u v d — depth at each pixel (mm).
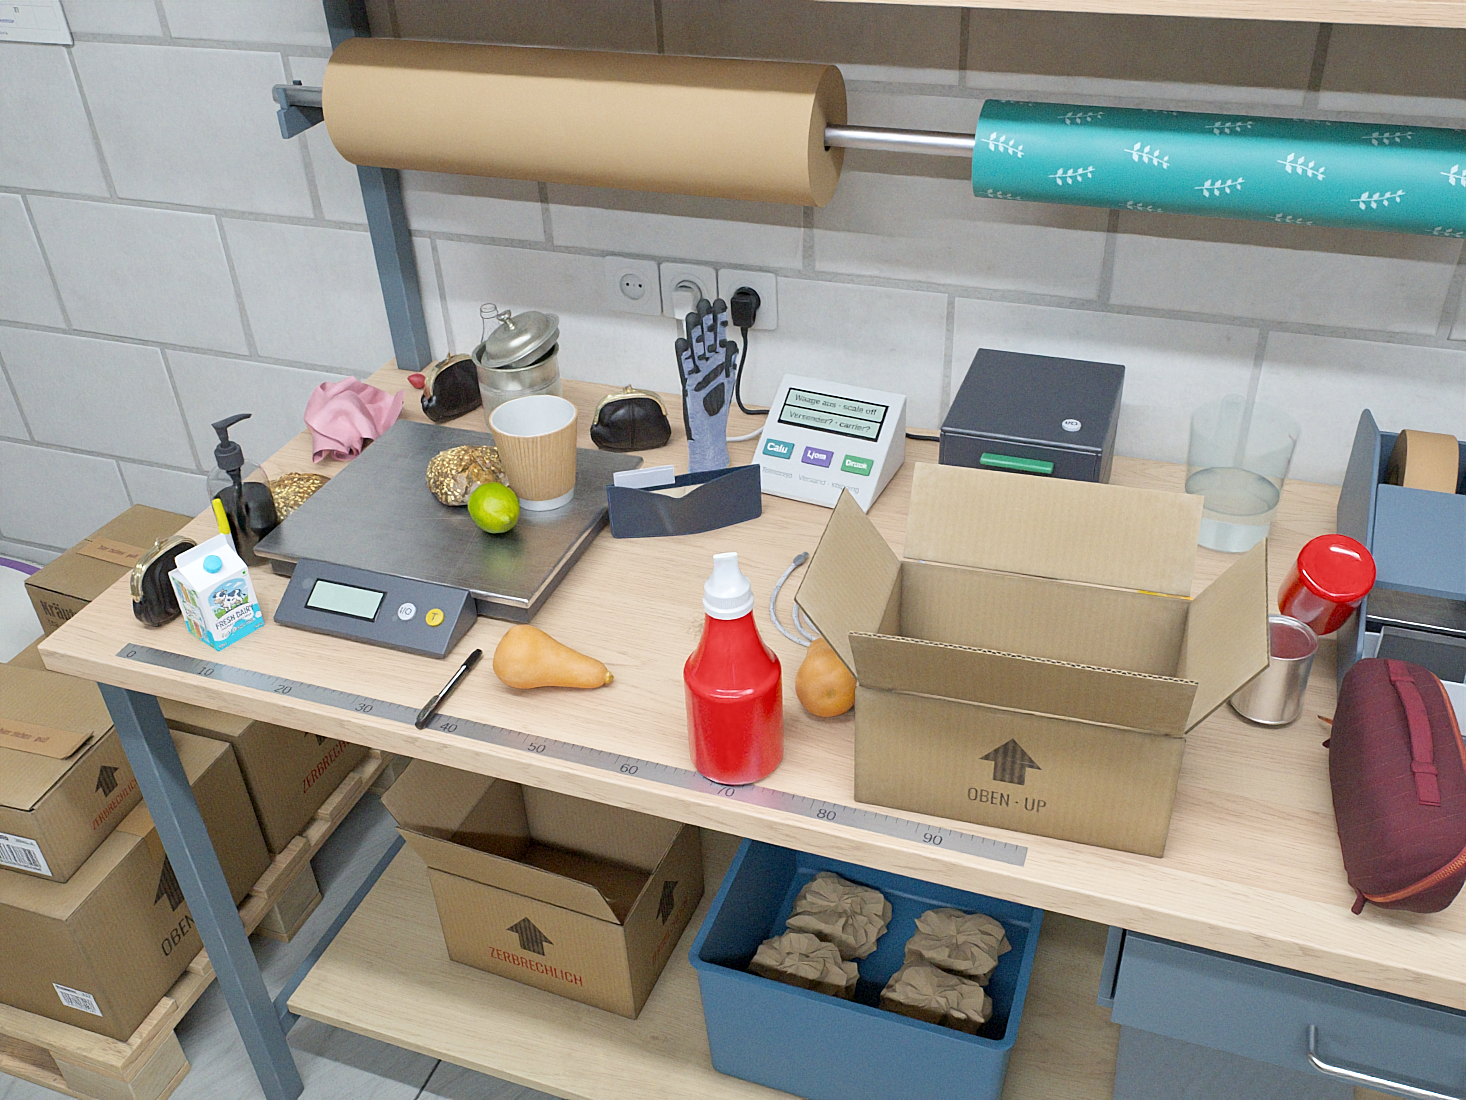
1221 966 1169
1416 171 1252
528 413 1618
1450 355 1548
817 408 1720
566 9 1681
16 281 2281
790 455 1708
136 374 2307
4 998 2005
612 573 1576
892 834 1222
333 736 1405
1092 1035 1863
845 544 1251
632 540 1631
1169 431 1718
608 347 1943
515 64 1516
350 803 2384
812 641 1416
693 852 2008
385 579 1501
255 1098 2035
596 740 1340
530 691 1406
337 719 1387
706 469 1730
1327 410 1632
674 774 1296
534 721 1367
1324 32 1412
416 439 1758
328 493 1655
